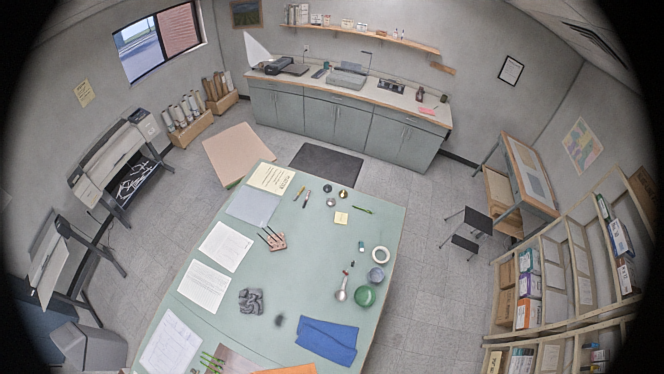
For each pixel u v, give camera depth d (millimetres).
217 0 2081
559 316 819
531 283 1261
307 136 3006
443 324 1609
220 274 987
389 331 1594
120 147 1528
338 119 2541
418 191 2537
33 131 565
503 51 1487
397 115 2182
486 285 1819
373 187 2531
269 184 1351
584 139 1040
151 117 1776
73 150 1170
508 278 1605
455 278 1884
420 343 1516
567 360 544
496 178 2386
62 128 936
